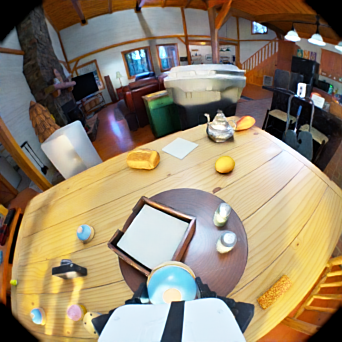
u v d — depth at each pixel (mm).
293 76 973
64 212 535
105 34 3388
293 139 822
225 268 287
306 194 406
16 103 1057
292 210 382
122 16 3066
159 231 345
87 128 2680
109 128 3208
